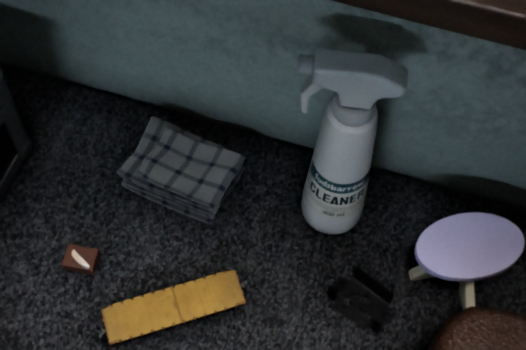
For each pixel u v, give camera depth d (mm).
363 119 656
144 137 840
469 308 677
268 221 819
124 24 778
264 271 794
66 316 769
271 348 759
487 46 655
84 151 852
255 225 817
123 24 778
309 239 811
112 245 803
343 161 697
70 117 871
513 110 712
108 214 819
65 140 857
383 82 616
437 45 671
